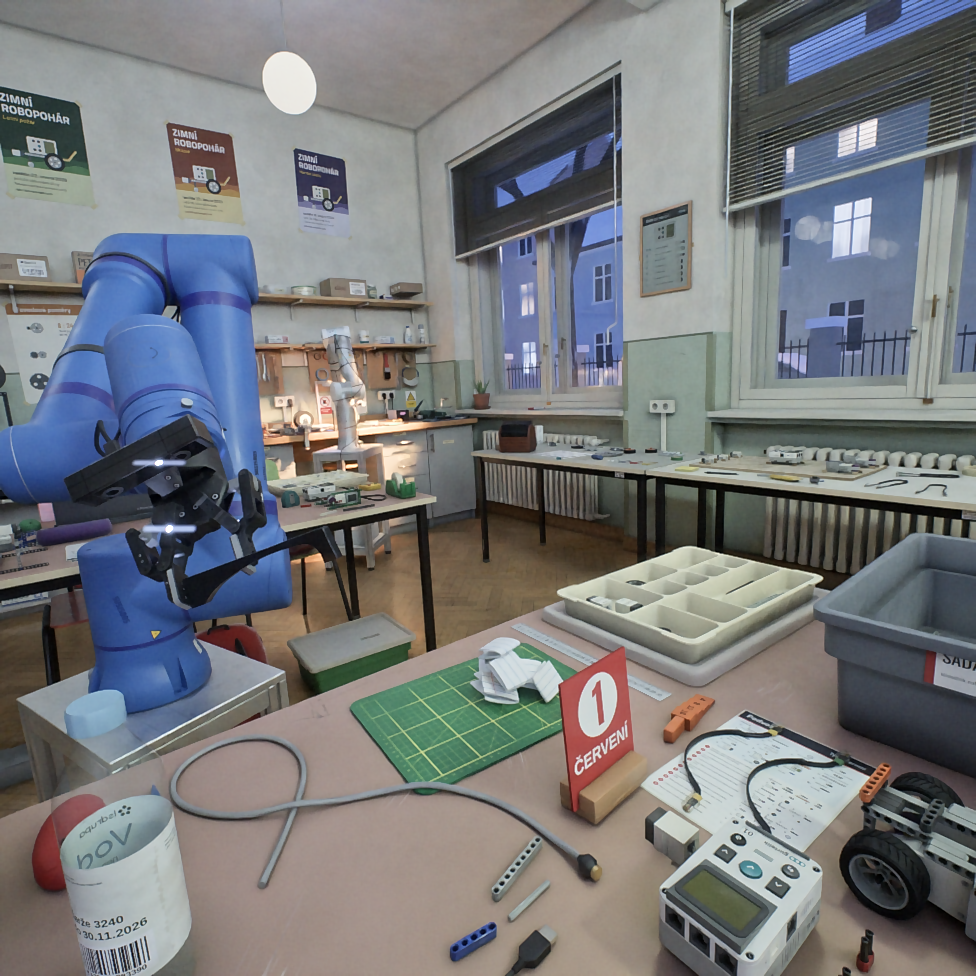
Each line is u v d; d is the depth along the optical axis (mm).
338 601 3128
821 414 2678
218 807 593
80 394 754
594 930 440
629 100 3252
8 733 2027
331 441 4630
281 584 1033
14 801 1675
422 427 4375
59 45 3401
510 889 479
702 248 3049
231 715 1009
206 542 1014
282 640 2671
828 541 2780
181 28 3372
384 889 486
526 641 933
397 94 4263
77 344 827
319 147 4410
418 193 4979
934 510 1764
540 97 3757
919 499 1761
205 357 1063
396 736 692
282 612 3013
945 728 586
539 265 4266
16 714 2150
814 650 854
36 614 3173
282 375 4407
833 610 637
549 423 4357
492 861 508
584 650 892
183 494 577
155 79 3713
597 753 573
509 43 3695
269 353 4329
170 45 3528
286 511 2060
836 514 2772
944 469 2378
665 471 2478
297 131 4296
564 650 894
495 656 760
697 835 501
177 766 663
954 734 581
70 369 785
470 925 449
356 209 4649
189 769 656
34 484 681
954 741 582
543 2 3311
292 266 4385
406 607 2991
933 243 2440
